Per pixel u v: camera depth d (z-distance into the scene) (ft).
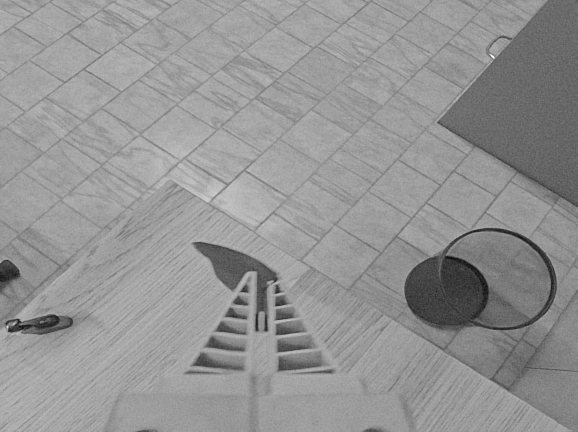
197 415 0.342
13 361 1.569
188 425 0.332
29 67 4.609
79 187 4.256
